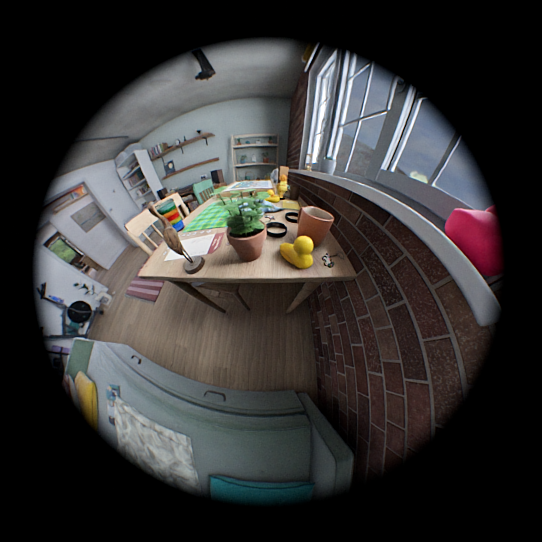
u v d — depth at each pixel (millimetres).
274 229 311
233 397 351
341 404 218
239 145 981
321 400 367
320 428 125
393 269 185
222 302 894
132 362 257
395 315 164
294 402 314
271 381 524
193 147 900
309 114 323
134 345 469
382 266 225
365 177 247
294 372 562
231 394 379
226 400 312
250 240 167
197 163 1184
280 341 713
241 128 798
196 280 213
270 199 470
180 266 219
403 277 152
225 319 803
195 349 619
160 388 215
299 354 646
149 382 202
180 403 179
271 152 1213
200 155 1073
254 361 616
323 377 443
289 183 1349
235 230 167
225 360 602
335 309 485
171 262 228
